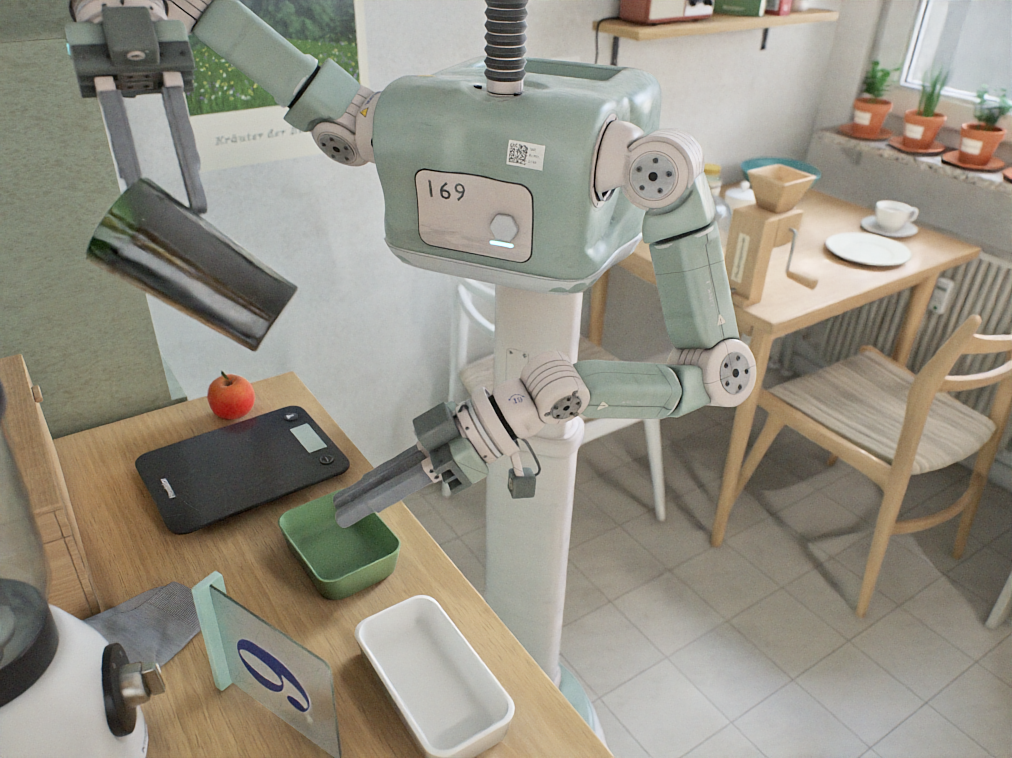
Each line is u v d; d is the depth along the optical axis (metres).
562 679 1.588
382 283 1.961
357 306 1.951
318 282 1.861
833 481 2.413
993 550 2.177
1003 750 1.674
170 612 0.800
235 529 0.909
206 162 1.594
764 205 1.704
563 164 0.781
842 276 1.906
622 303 2.489
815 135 2.430
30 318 0.972
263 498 0.928
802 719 1.727
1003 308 2.149
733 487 2.050
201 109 1.543
